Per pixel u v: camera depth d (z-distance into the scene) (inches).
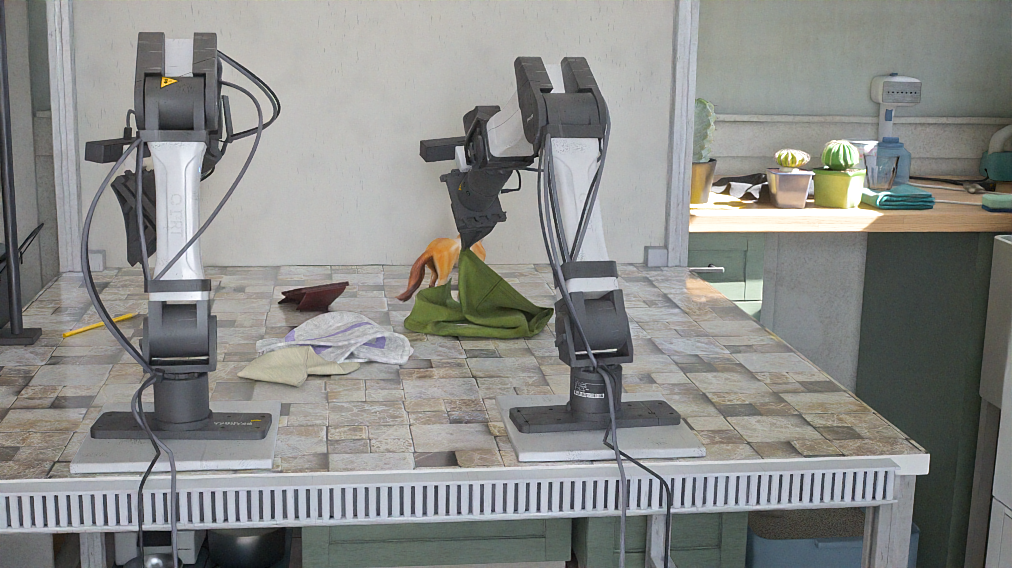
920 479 119.77
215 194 96.21
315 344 72.74
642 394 65.57
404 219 98.21
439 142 78.55
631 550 110.50
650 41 97.90
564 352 60.24
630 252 101.08
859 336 134.67
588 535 109.55
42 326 78.59
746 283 106.56
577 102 62.45
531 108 62.57
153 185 69.96
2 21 71.27
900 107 130.05
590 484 55.67
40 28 118.41
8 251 73.83
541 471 56.16
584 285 60.35
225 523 53.90
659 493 56.31
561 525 113.10
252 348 74.57
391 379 68.99
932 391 117.21
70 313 81.95
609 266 60.87
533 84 62.65
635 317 83.66
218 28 93.72
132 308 83.59
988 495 110.33
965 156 131.54
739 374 71.09
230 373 69.52
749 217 104.62
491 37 96.30
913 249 121.00
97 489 53.05
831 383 69.66
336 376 69.35
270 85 94.94
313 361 70.49
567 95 62.67
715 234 105.36
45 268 123.00
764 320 132.60
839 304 133.65
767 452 58.67
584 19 96.95
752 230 104.88
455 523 112.19
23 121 118.10
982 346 110.42
